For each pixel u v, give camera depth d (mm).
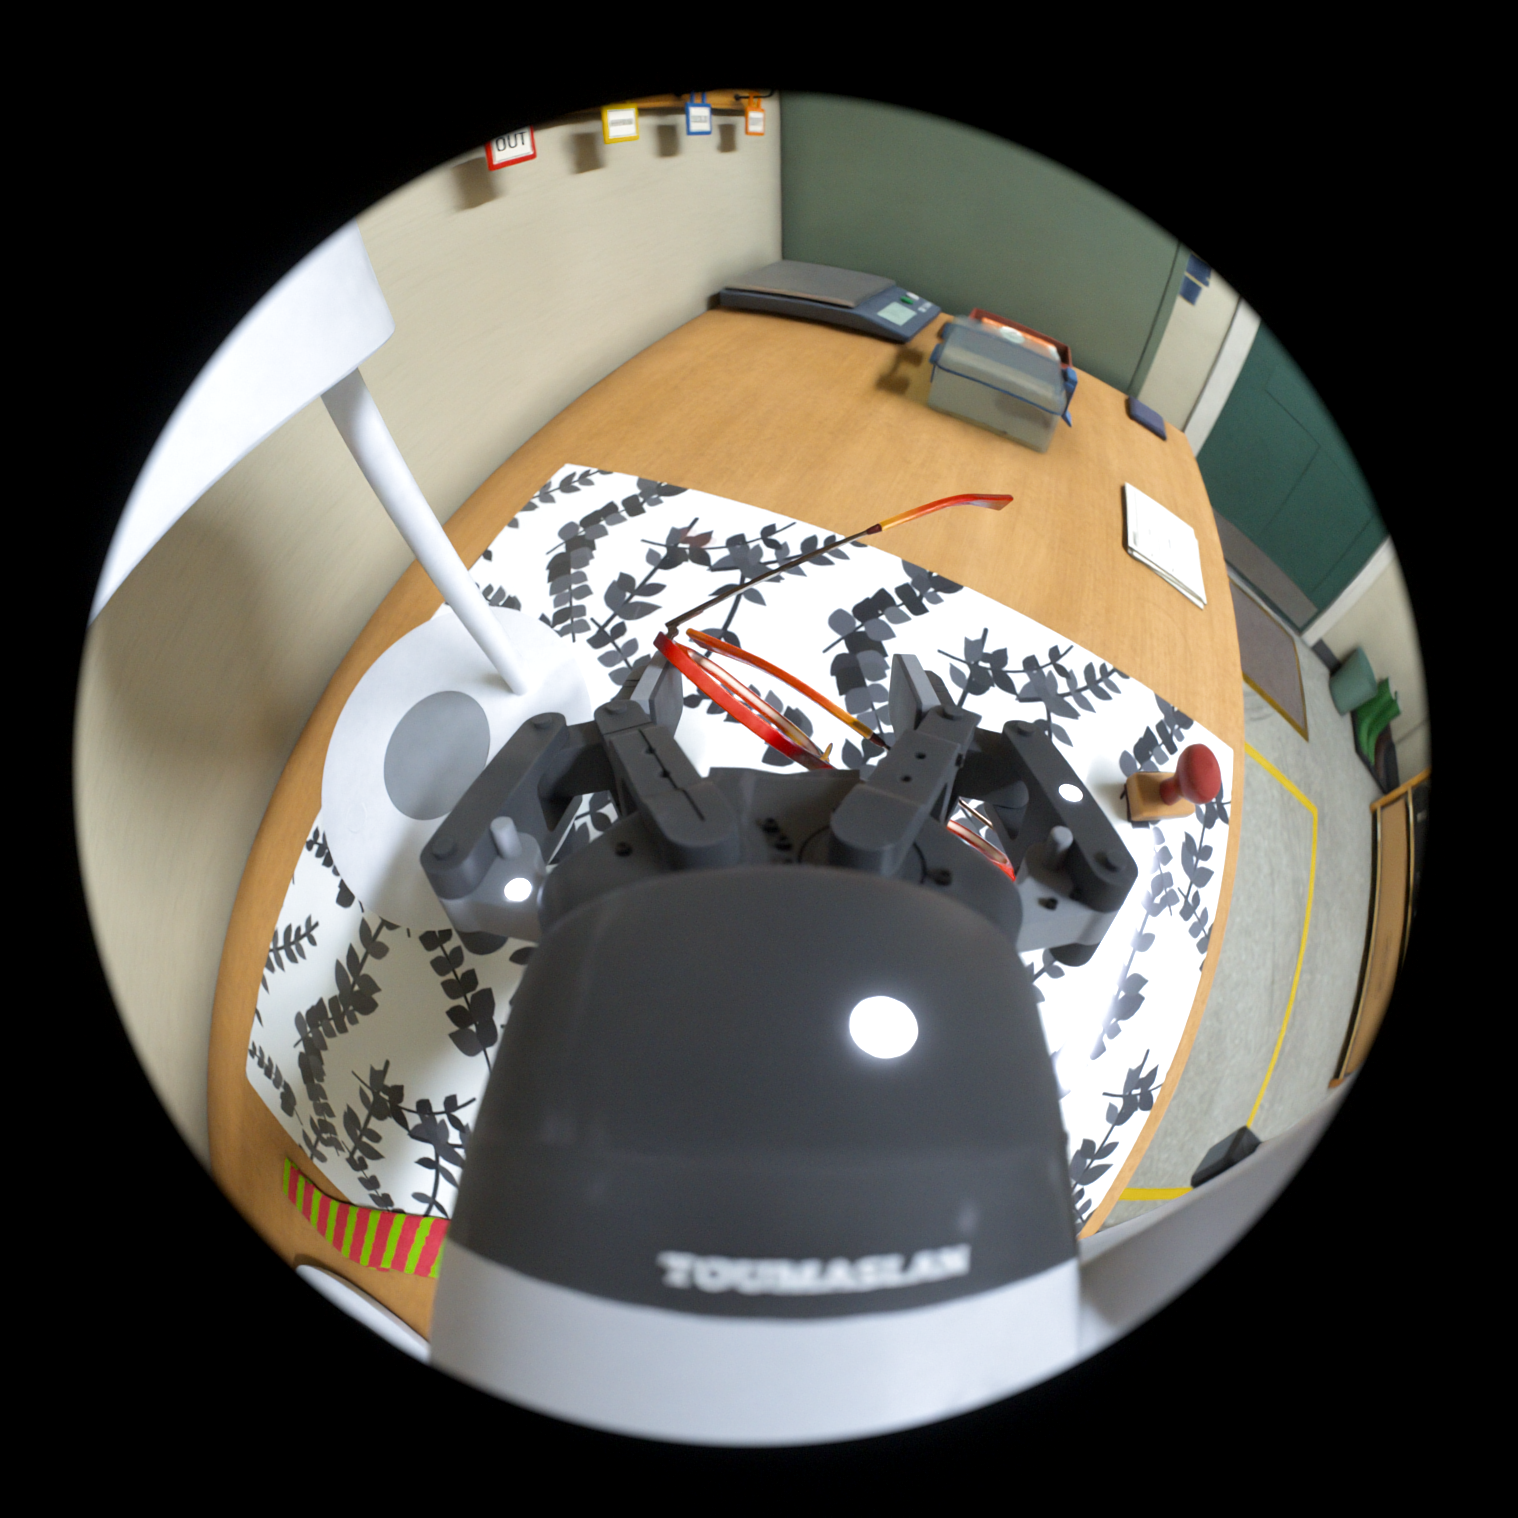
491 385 306
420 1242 167
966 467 352
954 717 128
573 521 335
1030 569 316
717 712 282
